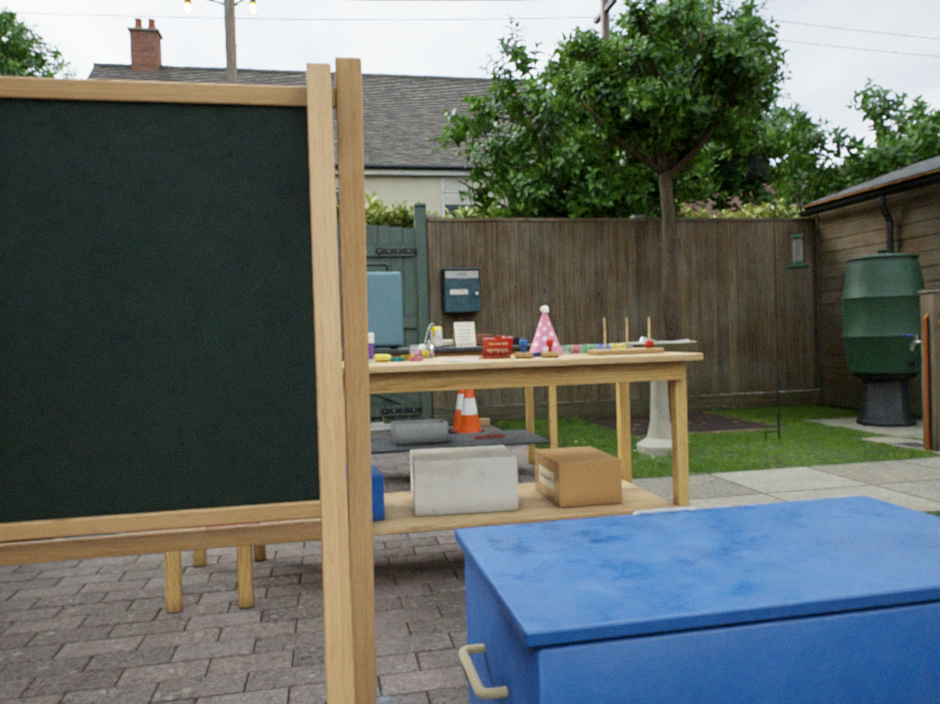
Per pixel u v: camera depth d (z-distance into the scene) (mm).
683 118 5249
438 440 3937
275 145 987
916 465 3908
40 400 990
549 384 2276
